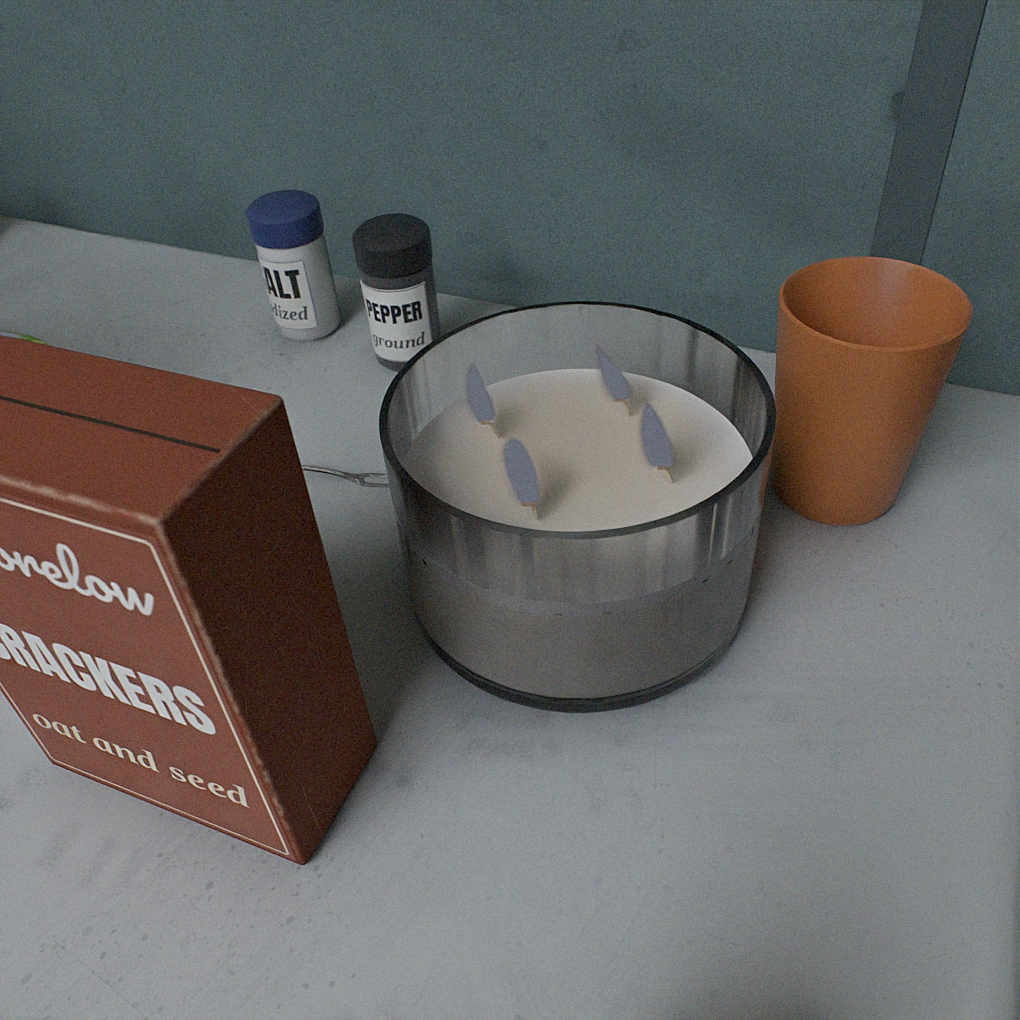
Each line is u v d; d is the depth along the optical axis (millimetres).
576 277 637
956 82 470
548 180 599
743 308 600
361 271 531
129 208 774
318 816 336
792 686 381
